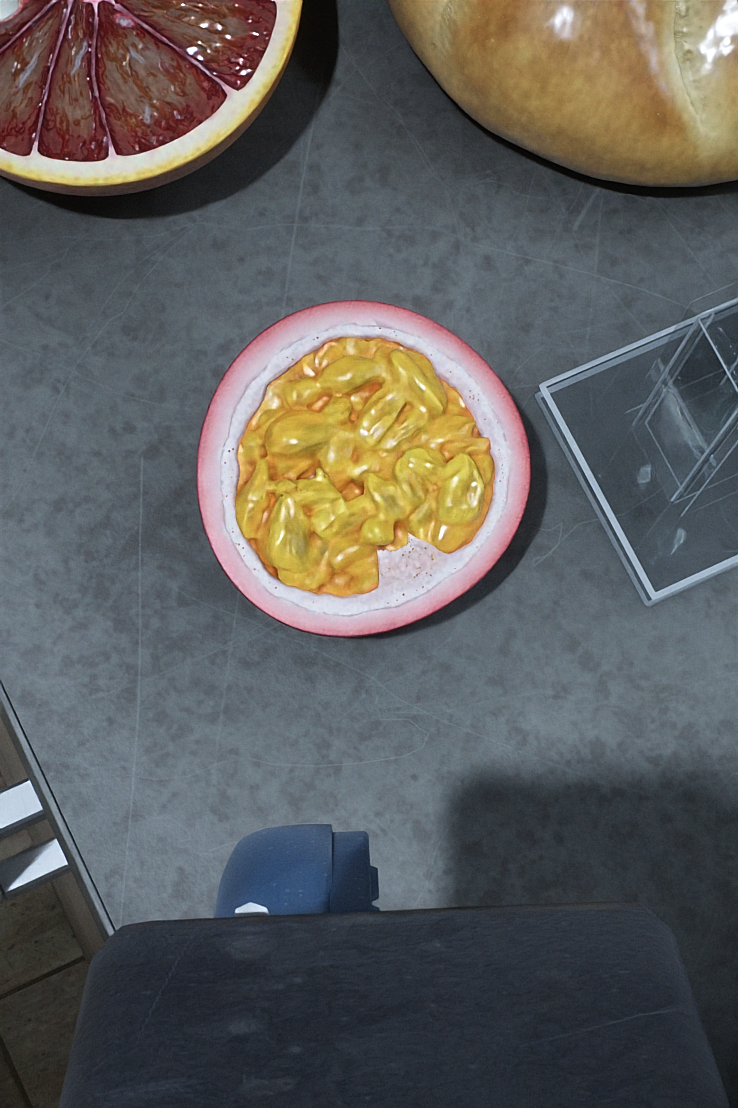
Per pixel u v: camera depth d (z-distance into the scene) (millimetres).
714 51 416
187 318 431
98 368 426
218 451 388
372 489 386
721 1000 405
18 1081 1264
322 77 447
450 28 423
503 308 437
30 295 429
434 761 412
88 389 425
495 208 442
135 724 409
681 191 447
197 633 414
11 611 412
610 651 420
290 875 207
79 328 428
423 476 387
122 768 406
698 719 418
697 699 419
